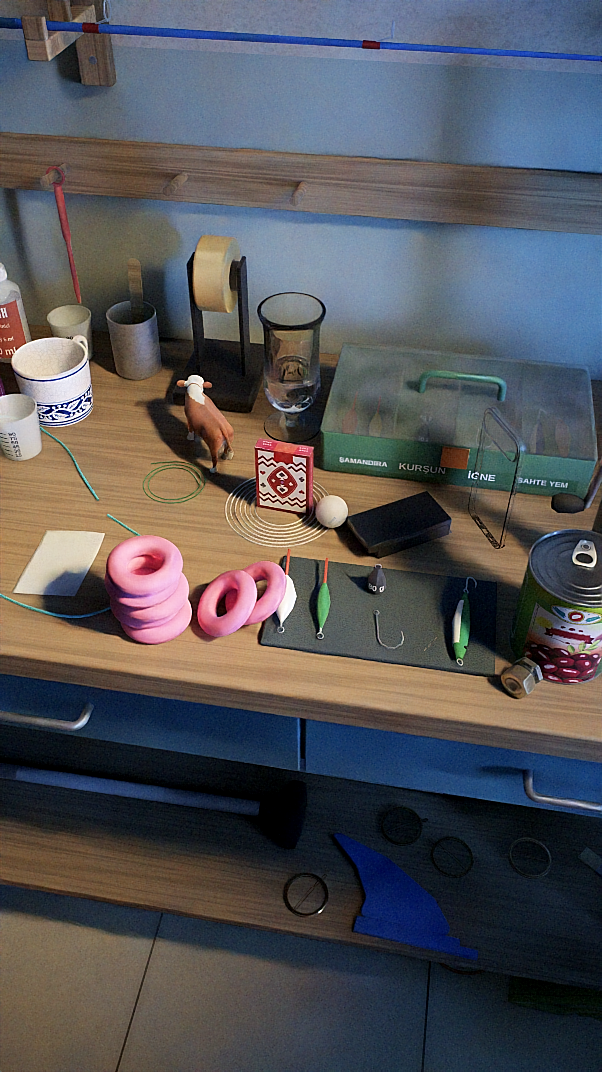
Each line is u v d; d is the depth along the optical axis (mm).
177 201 1190
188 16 1054
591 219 1112
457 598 966
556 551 865
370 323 1291
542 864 1445
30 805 1516
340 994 1507
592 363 1273
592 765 917
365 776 1005
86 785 1519
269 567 940
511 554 1024
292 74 1078
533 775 947
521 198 1109
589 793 952
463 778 974
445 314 1260
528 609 863
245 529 1051
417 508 1043
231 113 1122
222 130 1138
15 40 1107
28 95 1150
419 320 1274
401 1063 1432
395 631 932
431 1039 1458
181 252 1265
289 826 1457
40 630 939
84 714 988
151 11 1057
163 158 1153
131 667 904
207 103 1119
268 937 1575
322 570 996
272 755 1008
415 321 1276
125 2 1055
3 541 1035
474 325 1264
